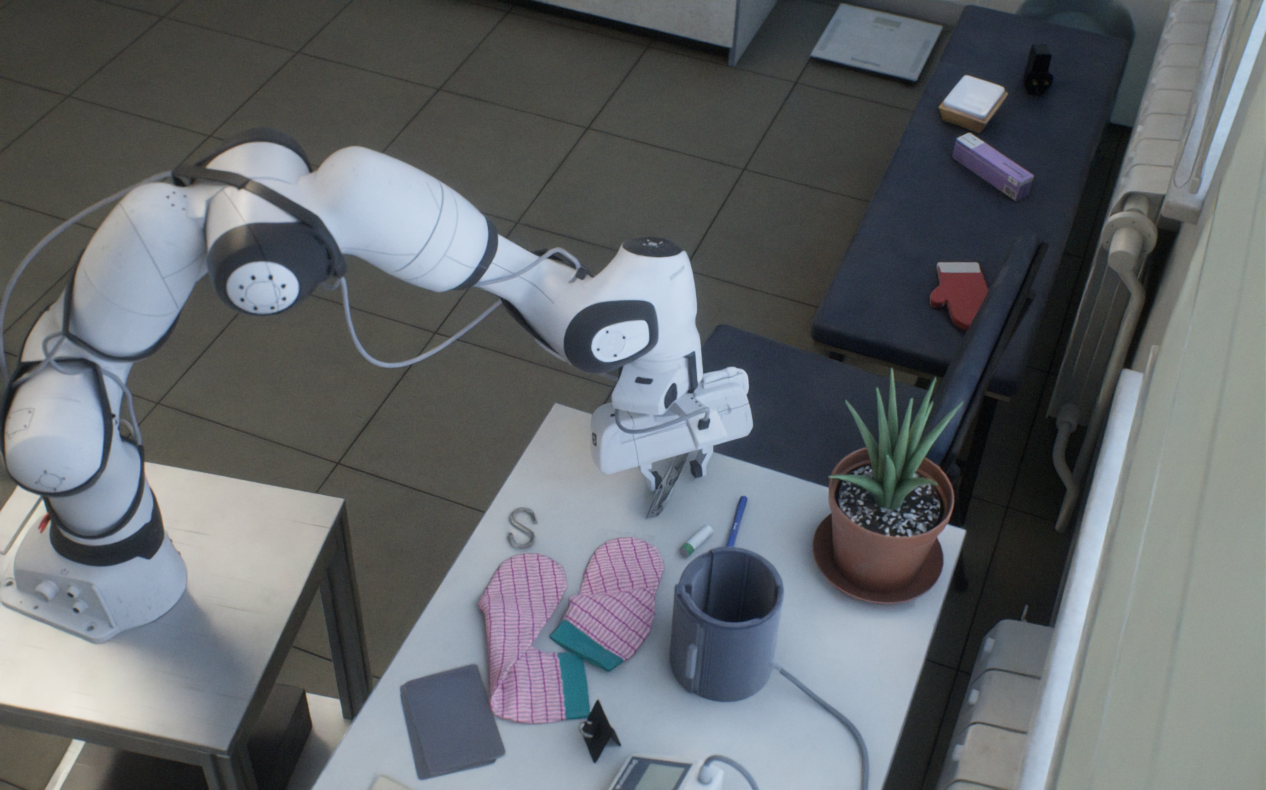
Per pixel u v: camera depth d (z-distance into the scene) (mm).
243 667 1844
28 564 1855
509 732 1654
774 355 2484
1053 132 3008
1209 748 701
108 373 1669
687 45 3987
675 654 1682
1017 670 1789
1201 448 1087
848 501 1762
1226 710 687
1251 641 678
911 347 2557
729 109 3799
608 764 1630
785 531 1867
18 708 1798
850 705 1693
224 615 1897
